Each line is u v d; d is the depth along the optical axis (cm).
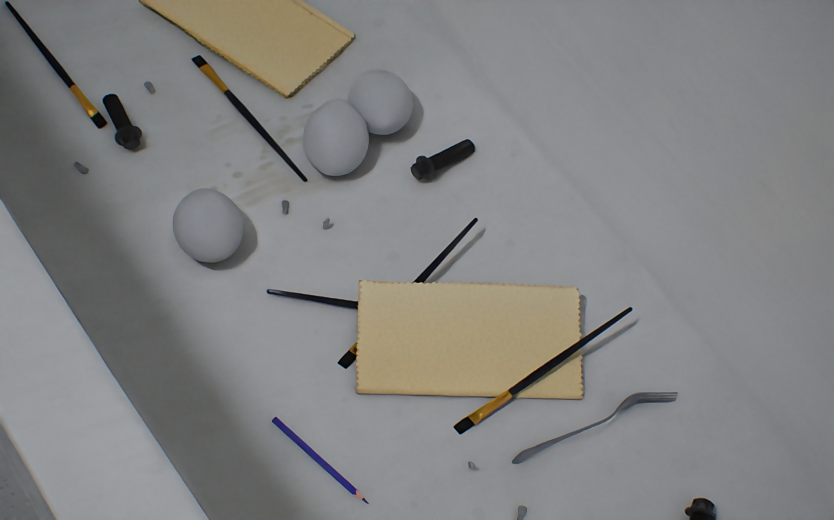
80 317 127.4
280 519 119.9
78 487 76.0
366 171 140.8
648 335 132.4
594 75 132.9
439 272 135.0
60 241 132.7
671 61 122.9
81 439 77.5
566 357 128.2
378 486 122.6
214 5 148.6
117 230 134.5
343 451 124.1
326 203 138.4
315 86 146.1
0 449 127.9
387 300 130.2
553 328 130.5
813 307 119.9
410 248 136.3
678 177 128.4
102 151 139.5
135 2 150.3
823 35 105.9
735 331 128.7
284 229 136.3
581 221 138.3
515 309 130.9
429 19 149.8
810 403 123.6
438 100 145.9
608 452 126.0
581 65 134.0
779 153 116.0
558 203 139.4
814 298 119.3
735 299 127.7
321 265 134.5
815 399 123.0
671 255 132.6
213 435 123.5
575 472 124.7
